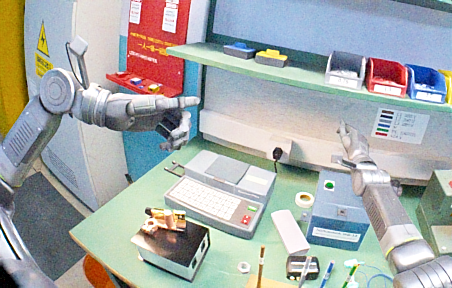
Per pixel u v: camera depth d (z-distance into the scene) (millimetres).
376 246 571
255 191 666
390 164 876
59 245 569
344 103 921
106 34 1018
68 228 723
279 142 882
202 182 686
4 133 879
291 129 957
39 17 853
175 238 407
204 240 453
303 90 733
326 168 948
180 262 345
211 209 575
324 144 907
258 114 971
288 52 942
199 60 731
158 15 1054
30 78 919
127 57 1102
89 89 272
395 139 902
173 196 575
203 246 449
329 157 907
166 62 1063
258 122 974
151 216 443
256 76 708
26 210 594
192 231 447
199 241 424
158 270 347
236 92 978
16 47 989
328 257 521
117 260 316
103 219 413
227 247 496
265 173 769
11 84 934
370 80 690
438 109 642
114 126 288
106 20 1005
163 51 1061
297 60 940
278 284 372
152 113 318
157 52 1067
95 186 899
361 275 460
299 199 746
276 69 767
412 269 243
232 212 587
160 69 1071
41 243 485
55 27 822
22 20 1031
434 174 698
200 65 959
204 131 976
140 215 495
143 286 283
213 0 957
